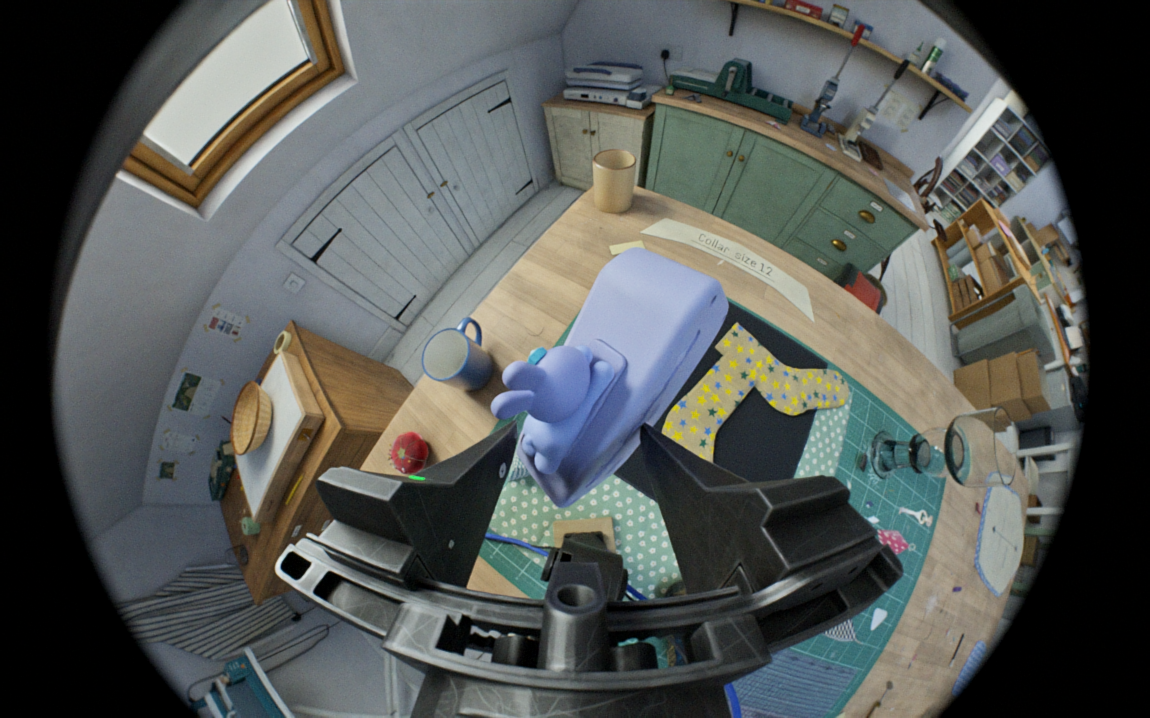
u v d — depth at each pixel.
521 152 1.566
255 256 0.634
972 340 0.718
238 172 0.390
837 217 0.805
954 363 0.872
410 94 0.795
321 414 0.569
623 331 0.086
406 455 0.334
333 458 0.583
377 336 1.435
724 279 0.415
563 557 0.223
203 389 0.562
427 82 0.805
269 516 0.452
